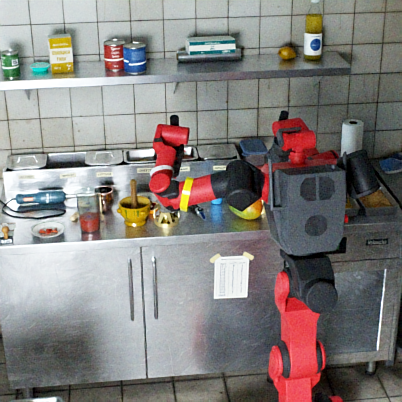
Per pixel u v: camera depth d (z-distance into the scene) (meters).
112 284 3.547
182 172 3.842
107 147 3.988
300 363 3.054
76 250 3.421
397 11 3.866
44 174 3.763
